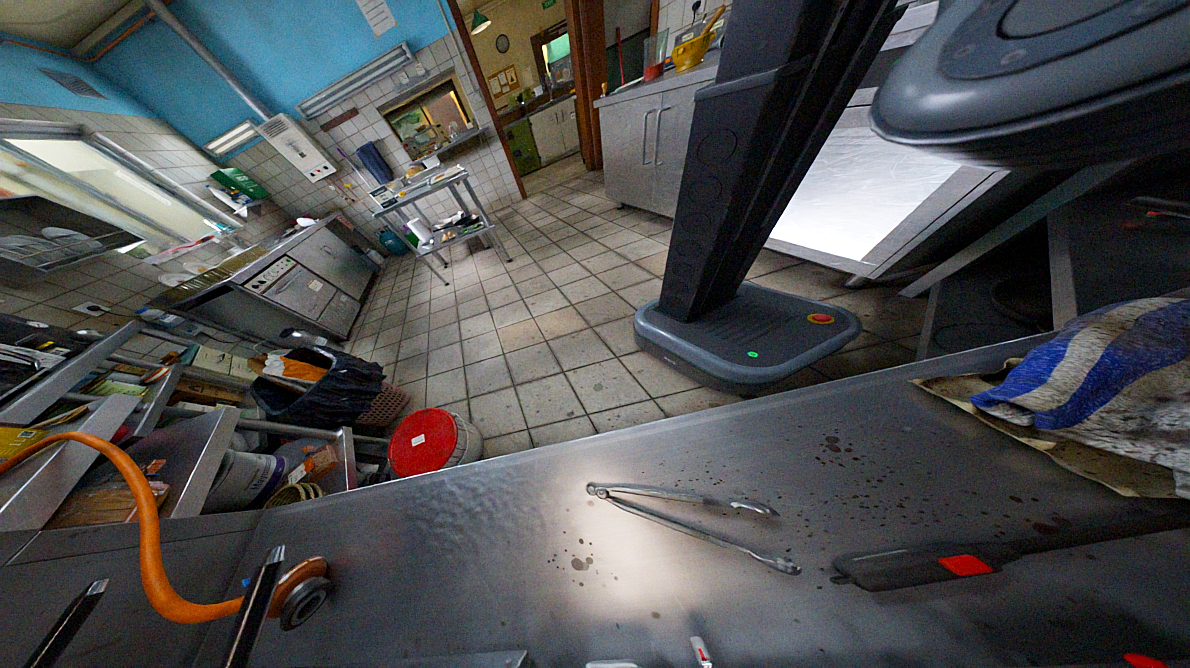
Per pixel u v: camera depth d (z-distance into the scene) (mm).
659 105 1137
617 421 858
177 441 586
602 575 272
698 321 785
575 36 2165
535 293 1600
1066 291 421
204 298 1754
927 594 201
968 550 197
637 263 1453
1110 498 203
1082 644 170
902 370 307
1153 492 192
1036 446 222
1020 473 226
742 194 447
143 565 283
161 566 286
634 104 1262
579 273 1588
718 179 438
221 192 2174
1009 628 182
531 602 276
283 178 2677
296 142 2307
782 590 226
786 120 362
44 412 818
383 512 407
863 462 264
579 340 1183
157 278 1580
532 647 253
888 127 107
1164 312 239
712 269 613
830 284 945
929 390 276
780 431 306
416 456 785
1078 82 71
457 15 1967
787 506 261
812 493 261
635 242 1619
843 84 354
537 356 1204
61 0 1520
